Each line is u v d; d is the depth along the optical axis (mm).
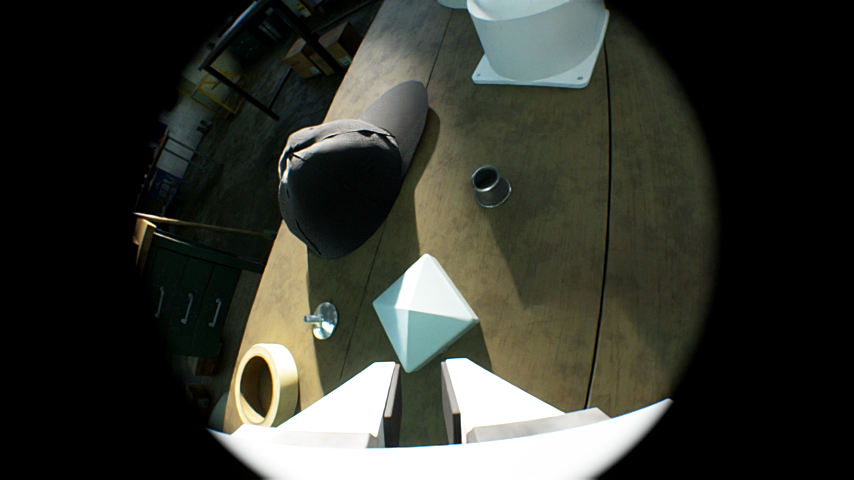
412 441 196
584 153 209
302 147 269
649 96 195
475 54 315
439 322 199
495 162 247
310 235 273
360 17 2642
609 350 157
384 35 455
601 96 217
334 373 254
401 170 293
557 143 223
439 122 302
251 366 297
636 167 185
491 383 68
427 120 313
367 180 265
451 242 241
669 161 173
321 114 2179
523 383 175
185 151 4424
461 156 269
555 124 230
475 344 200
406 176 298
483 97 283
